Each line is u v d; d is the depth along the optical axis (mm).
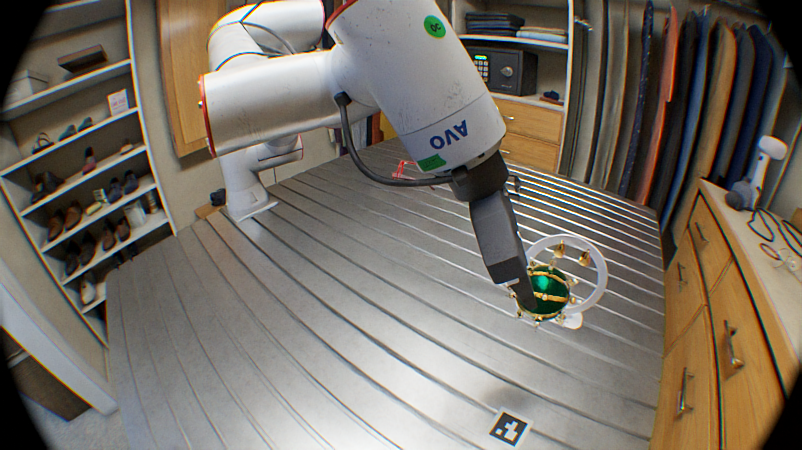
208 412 325
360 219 787
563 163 1414
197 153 1482
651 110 1129
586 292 530
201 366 385
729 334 289
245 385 371
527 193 910
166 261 641
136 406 279
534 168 1100
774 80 375
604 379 356
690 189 859
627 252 630
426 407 361
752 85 460
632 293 508
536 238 699
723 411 227
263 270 611
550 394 356
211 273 594
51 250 683
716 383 294
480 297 543
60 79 596
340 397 374
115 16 684
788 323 166
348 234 729
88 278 917
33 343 408
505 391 373
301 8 444
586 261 398
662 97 832
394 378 404
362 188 946
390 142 1365
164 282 554
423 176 1018
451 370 413
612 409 306
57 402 513
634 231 712
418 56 165
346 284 582
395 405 365
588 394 341
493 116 196
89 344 769
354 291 572
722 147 648
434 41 163
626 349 394
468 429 327
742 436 155
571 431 296
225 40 274
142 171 1206
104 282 1001
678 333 573
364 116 272
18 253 439
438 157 203
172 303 500
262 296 544
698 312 498
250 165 764
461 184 211
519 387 387
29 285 460
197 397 340
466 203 852
